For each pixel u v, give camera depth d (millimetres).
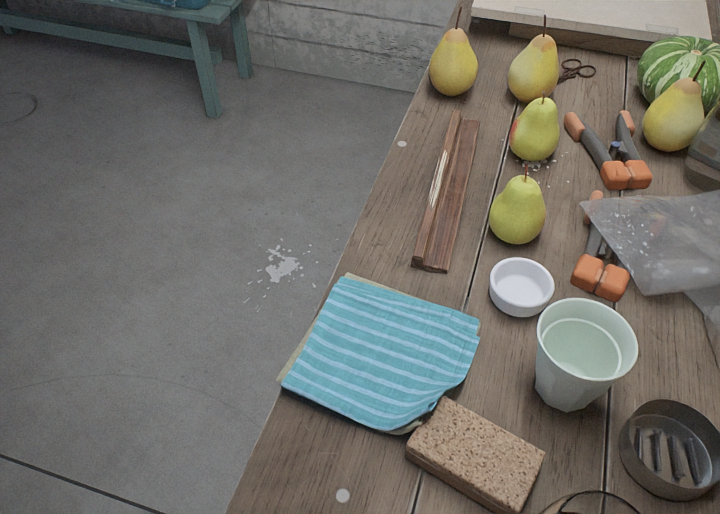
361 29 2375
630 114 924
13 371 1630
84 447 1487
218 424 1526
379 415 582
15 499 1404
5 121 2377
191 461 1463
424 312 668
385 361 625
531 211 698
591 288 684
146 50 2447
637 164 805
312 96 2484
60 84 2549
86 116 2397
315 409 599
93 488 1421
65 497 1406
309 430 584
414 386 605
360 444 575
